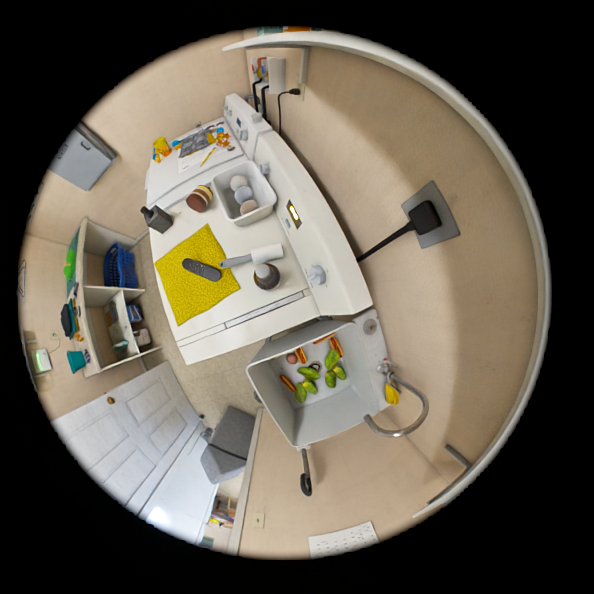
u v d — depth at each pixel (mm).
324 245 366
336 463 528
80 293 520
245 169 485
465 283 174
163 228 504
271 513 240
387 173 255
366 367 593
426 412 237
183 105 375
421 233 228
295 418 779
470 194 95
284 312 527
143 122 309
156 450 578
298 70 150
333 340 857
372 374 576
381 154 232
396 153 194
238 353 1420
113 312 1034
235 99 389
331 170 453
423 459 253
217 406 1393
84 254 788
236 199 493
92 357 501
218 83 311
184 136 534
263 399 575
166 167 524
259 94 438
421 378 370
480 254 122
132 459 305
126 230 1156
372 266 512
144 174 746
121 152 395
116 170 494
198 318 522
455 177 106
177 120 475
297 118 394
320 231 364
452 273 204
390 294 463
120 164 479
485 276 121
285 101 353
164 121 418
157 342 1408
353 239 560
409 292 366
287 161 370
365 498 215
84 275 787
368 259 519
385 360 521
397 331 480
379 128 180
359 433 691
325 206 363
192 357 516
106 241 1004
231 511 835
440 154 105
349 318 945
